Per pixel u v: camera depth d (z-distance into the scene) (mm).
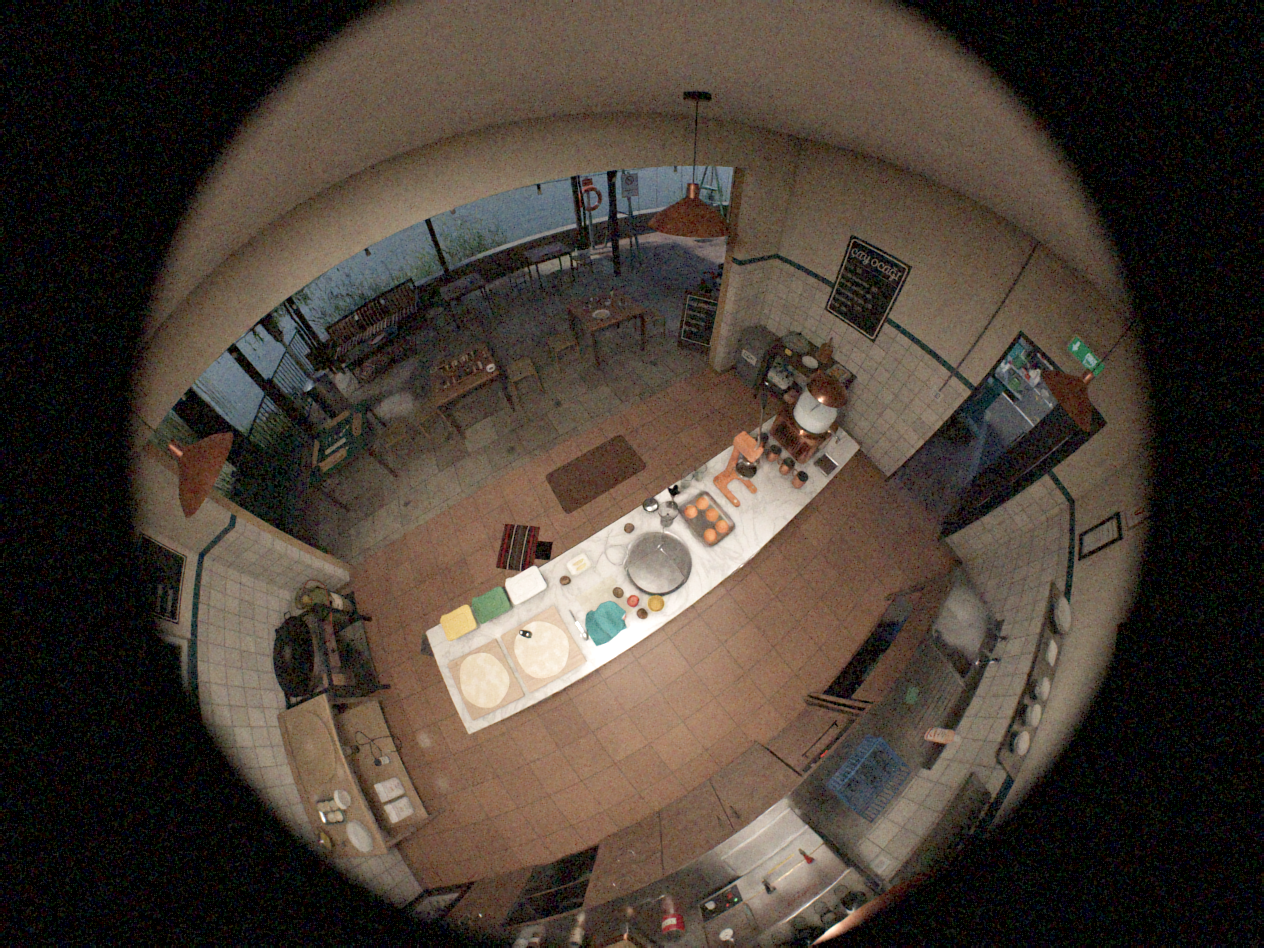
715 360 3549
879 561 2301
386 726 1347
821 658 1894
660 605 1420
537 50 198
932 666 1068
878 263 1825
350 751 1063
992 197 518
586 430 3232
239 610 972
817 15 82
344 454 2320
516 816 1206
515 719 1692
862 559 2332
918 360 1935
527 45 176
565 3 98
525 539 2537
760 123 1204
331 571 1919
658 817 1165
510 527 2599
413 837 885
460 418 3390
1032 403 3636
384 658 1825
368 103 168
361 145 346
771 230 2338
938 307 1572
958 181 637
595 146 1177
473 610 1387
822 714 1379
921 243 1428
